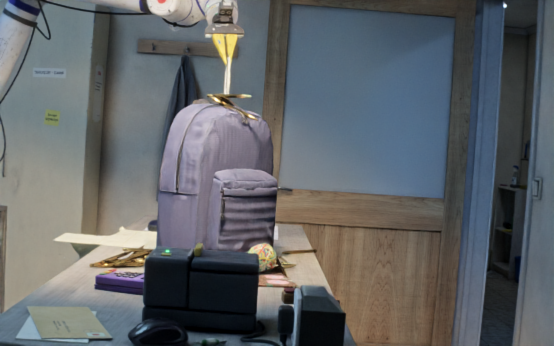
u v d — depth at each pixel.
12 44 2.732
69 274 1.787
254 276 1.361
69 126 4.057
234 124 2.121
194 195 2.049
